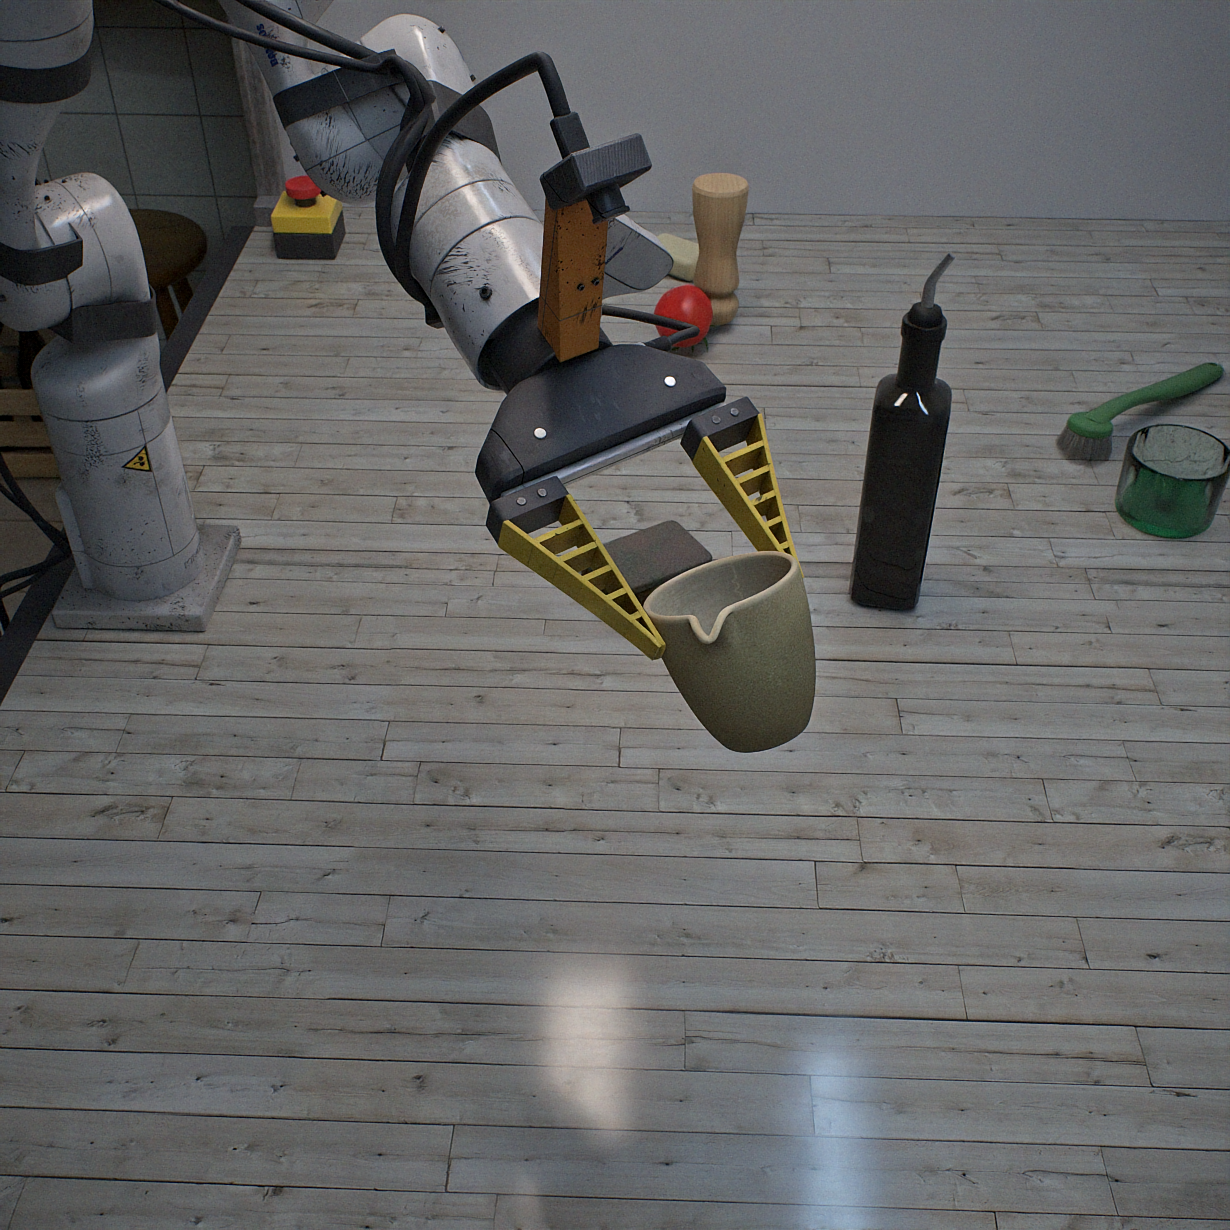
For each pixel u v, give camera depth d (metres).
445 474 1.342
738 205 1.447
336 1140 0.829
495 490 0.680
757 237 1.721
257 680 1.126
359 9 1.632
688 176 1.744
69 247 0.970
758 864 0.984
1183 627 1.174
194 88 2.519
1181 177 1.721
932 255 1.684
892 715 1.096
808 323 1.561
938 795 1.033
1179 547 1.256
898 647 1.155
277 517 1.290
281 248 1.669
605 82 1.674
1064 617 1.184
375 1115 0.841
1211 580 1.221
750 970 0.918
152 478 1.113
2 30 0.834
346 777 1.047
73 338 1.018
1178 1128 0.834
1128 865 0.984
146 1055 0.871
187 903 0.959
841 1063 0.867
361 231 1.734
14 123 0.882
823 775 1.048
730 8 1.616
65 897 0.963
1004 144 1.703
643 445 0.710
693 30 1.633
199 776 1.048
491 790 1.037
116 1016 0.892
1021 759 1.060
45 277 0.973
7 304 0.989
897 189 1.744
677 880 0.974
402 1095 0.851
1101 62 1.638
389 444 1.380
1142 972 0.917
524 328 0.704
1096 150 1.704
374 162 0.767
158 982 0.911
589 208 0.642
